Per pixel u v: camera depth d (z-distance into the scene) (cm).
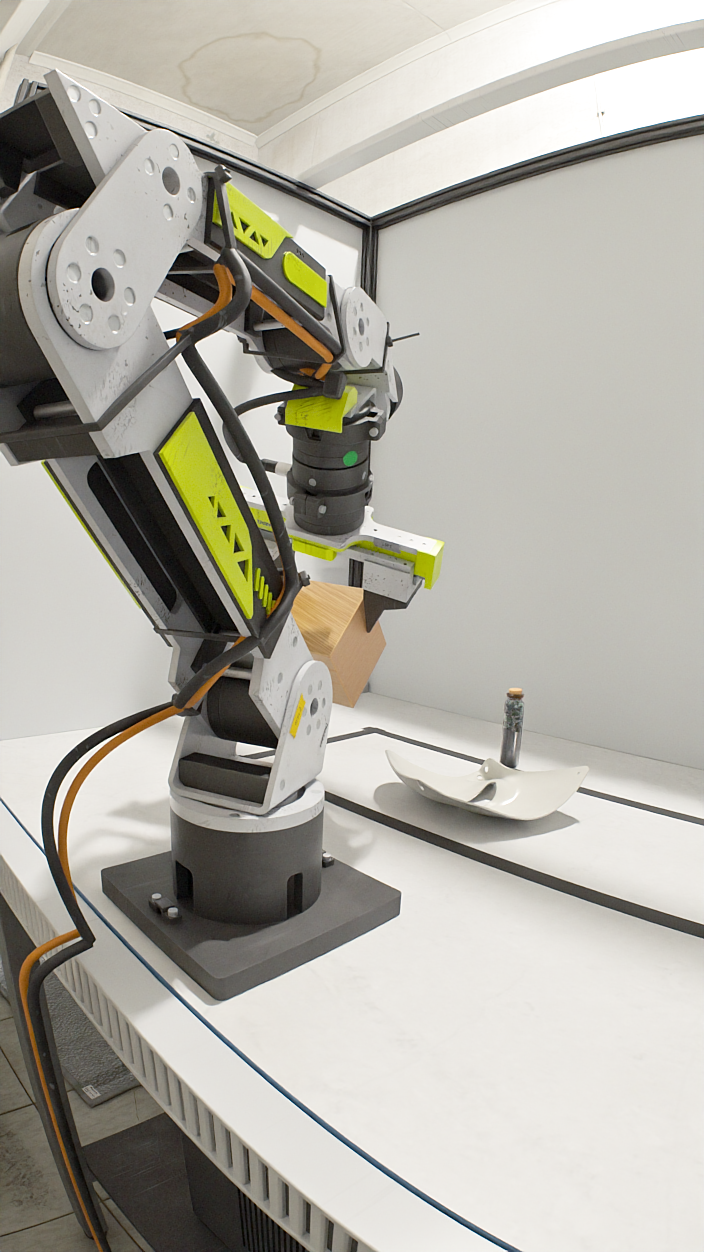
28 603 69.2
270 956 31.5
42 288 17.4
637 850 47.5
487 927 37.3
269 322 38.2
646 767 68.3
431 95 166.5
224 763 36.4
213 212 24.3
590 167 71.0
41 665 71.0
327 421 41.9
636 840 49.4
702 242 62.2
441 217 89.2
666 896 39.9
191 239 24.1
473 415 88.0
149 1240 59.2
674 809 55.7
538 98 141.3
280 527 30.9
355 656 55.2
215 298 35.9
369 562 49.3
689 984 29.8
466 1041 26.9
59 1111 29.6
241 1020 28.0
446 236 88.9
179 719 83.0
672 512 68.7
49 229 17.1
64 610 72.4
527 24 138.9
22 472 67.0
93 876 41.0
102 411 20.8
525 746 76.7
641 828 51.8
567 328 76.4
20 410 23.3
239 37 161.5
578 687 78.4
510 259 81.5
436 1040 27.0
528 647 83.5
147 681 81.1
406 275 95.0
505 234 81.6
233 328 37.3
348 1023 28.3
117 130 18.7
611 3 119.2
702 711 66.9
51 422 22.8
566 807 57.1
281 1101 23.1
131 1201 65.9
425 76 167.2
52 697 72.2
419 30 156.5
